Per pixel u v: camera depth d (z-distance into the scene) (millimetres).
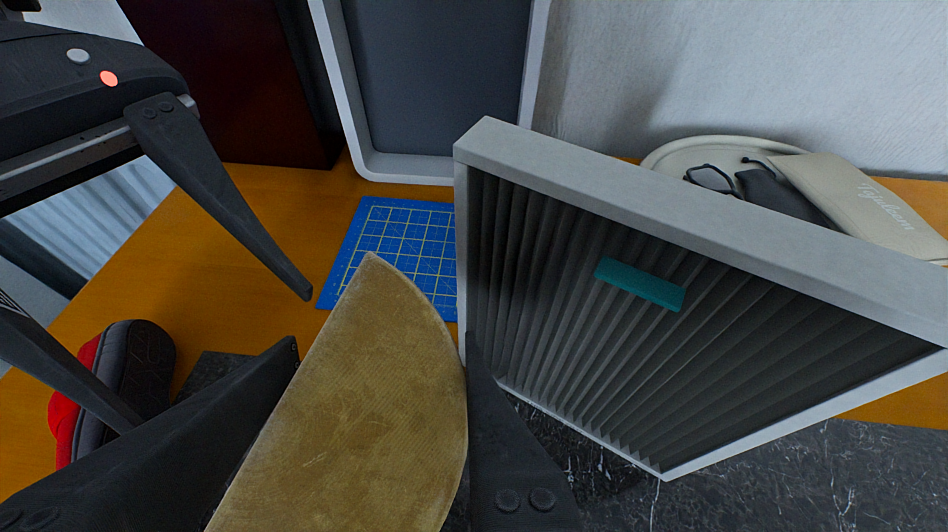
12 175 122
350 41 417
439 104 467
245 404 110
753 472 301
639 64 491
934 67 459
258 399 117
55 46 125
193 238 444
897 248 356
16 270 644
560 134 580
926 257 352
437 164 516
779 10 431
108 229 631
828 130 533
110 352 290
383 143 517
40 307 684
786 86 493
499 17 388
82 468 73
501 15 387
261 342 363
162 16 386
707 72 490
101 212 587
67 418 252
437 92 455
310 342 364
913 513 285
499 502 63
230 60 414
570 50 486
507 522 60
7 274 633
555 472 70
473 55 419
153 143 136
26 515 62
